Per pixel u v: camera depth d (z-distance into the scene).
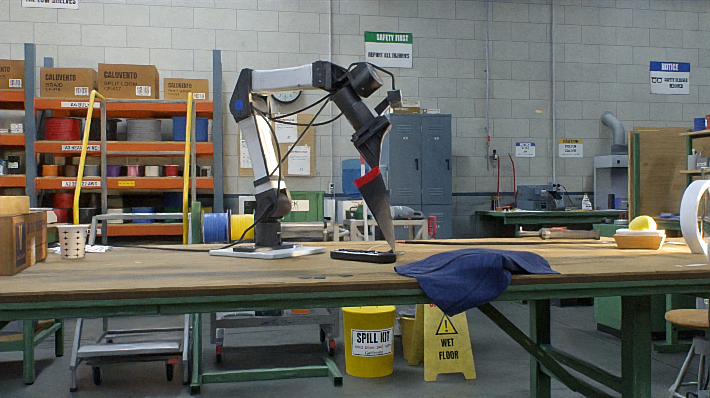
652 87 7.078
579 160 6.923
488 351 4.209
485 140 6.722
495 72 6.738
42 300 1.023
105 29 6.013
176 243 5.995
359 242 2.033
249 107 1.612
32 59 5.294
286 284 1.096
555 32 6.862
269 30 6.297
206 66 6.187
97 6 5.999
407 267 1.205
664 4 7.102
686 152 4.358
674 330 4.149
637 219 1.733
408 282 1.136
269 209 1.593
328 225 3.668
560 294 1.206
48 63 5.820
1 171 5.281
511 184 6.779
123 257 1.587
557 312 5.574
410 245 1.898
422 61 6.589
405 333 4.005
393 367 3.835
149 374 3.722
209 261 1.474
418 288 1.139
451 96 6.649
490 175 6.735
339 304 1.128
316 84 1.538
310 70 1.545
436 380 3.561
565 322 5.139
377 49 6.498
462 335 3.631
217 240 3.522
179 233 5.521
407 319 3.972
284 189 1.643
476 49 6.697
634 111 7.042
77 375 3.712
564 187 6.734
